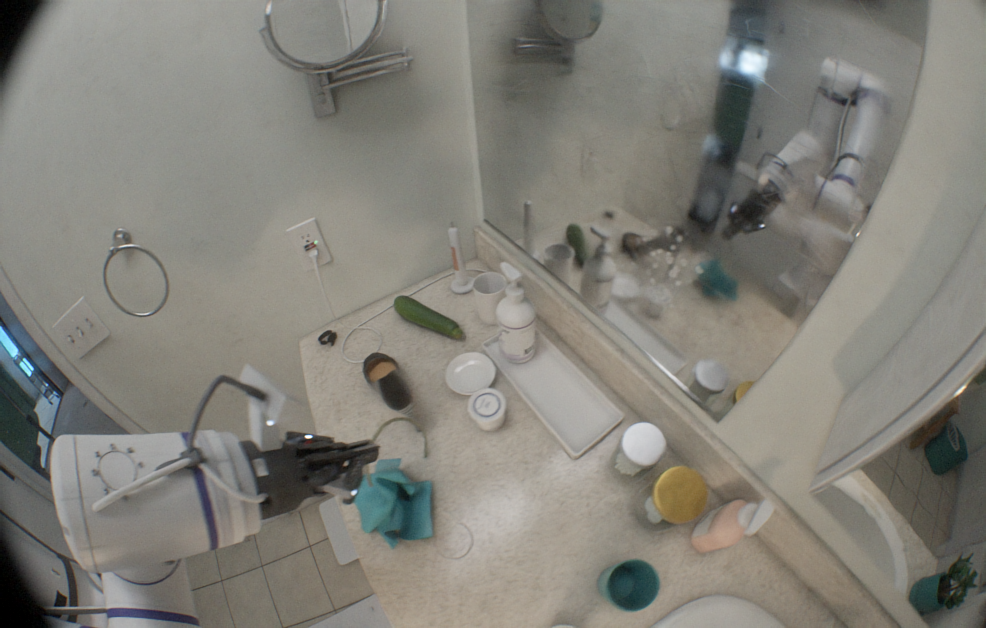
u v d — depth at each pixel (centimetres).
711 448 41.2
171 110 27.5
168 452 12.6
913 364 11.7
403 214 70.8
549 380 61.7
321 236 60.8
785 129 19.3
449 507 45.1
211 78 29.7
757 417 34.3
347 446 32.6
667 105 28.1
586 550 39.8
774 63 16.9
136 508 8.1
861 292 18.8
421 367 64.9
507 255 74.8
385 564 37.7
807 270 22.8
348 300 74.6
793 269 24.1
